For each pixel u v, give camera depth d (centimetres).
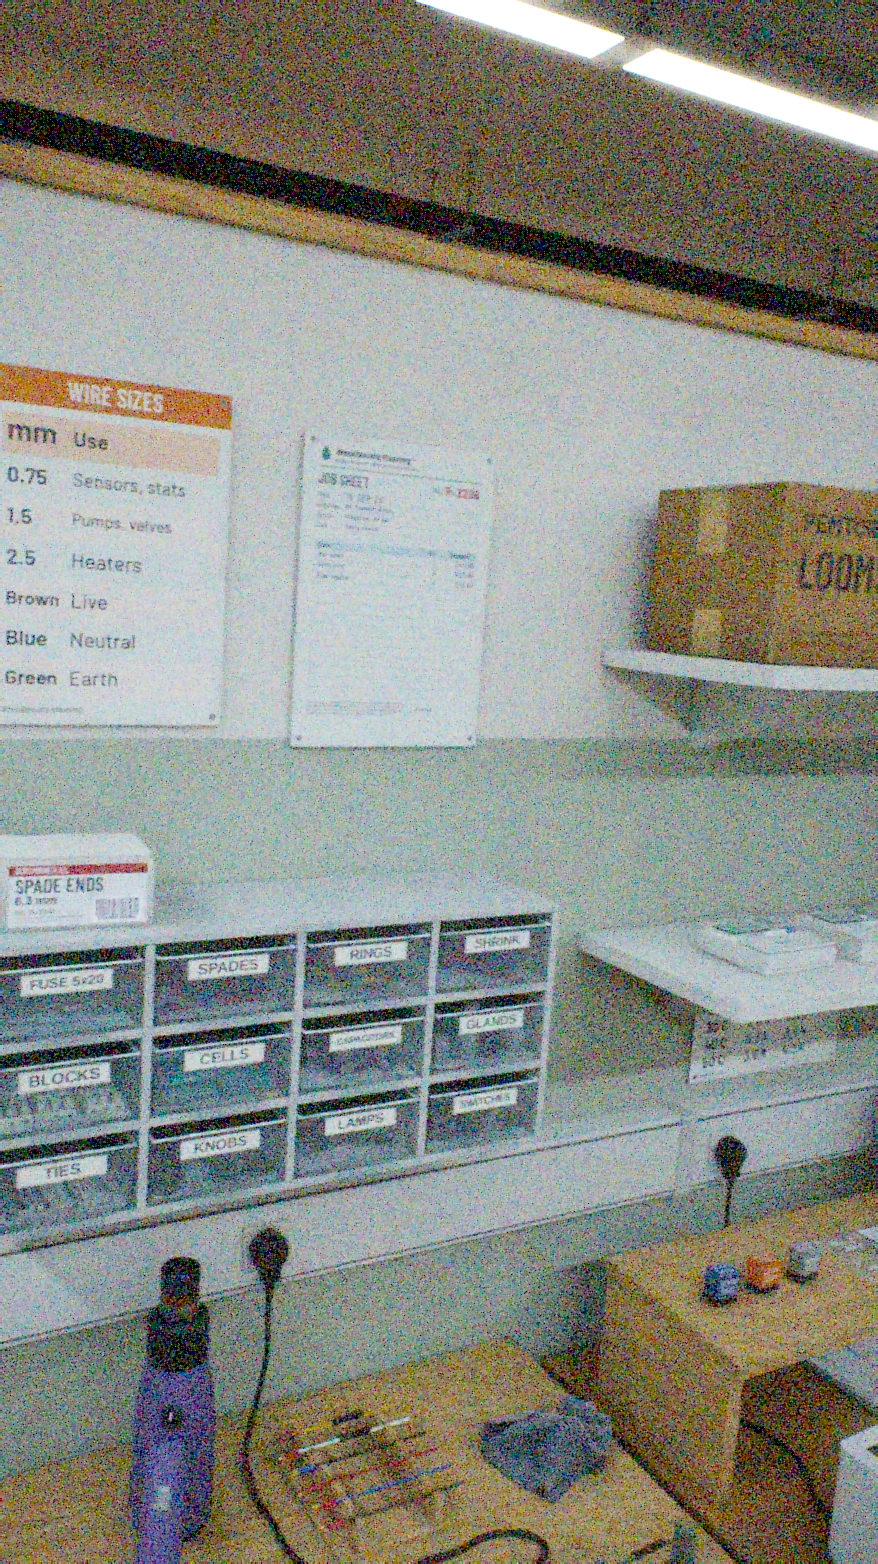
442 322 121.8
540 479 130.2
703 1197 160.0
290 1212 126.0
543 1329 150.6
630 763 142.4
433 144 318.5
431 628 126.2
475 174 339.0
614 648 135.8
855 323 411.8
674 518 131.8
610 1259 142.1
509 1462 125.7
